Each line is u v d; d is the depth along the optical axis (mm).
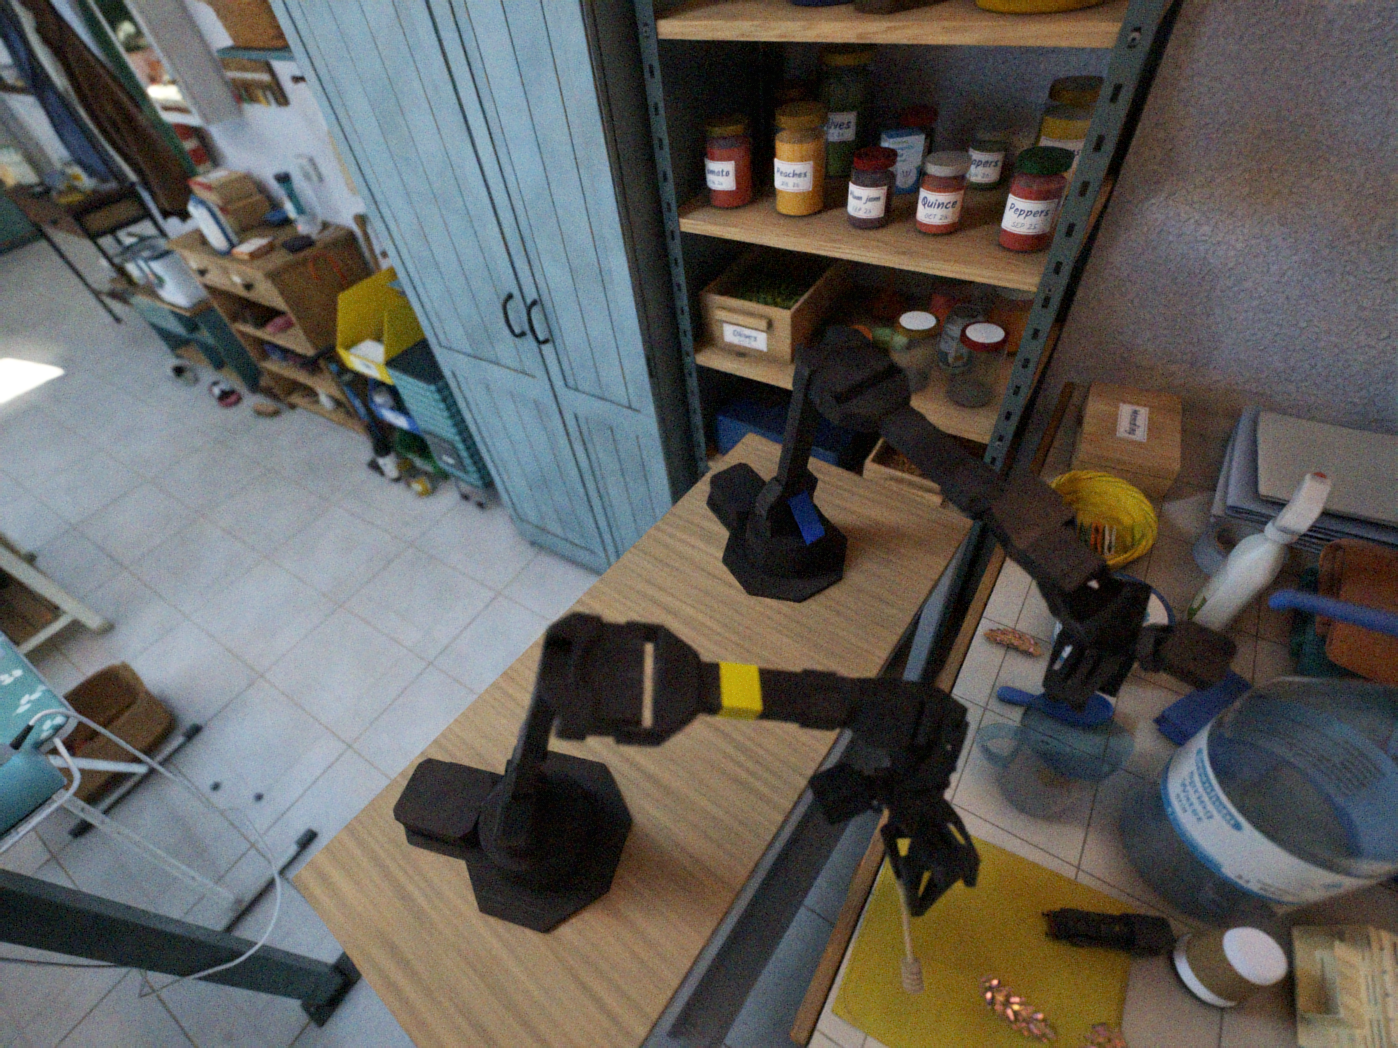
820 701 549
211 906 1678
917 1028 677
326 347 2485
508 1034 681
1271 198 1025
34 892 888
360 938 756
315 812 1820
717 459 1593
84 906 950
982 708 907
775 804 813
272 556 2536
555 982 708
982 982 692
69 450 3183
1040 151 886
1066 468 1204
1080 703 613
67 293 4520
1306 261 1054
